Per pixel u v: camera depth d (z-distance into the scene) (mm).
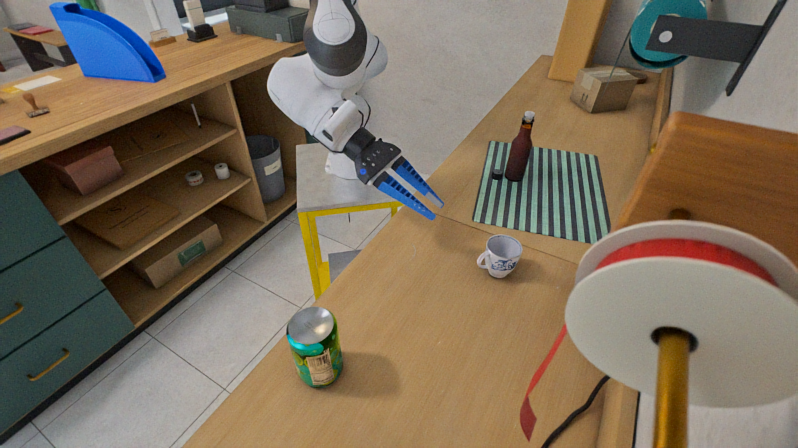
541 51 1688
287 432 506
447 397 540
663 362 146
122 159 1480
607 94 1195
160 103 1300
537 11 1611
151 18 2929
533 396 540
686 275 138
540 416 520
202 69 1493
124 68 1377
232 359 1565
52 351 1298
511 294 677
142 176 1396
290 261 1979
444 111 2103
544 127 1156
